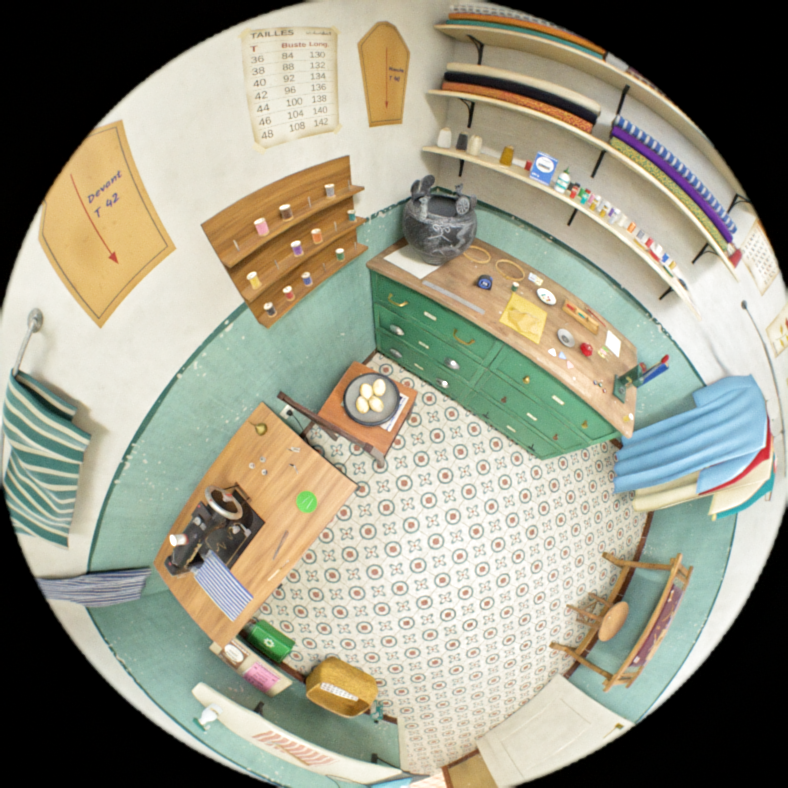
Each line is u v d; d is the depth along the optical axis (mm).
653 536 1089
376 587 1224
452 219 735
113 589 288
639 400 1141
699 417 633
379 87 335
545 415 1115
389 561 1298
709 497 641
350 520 1393
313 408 1482
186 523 660
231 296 577
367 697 676
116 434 377
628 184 399
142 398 442
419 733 578
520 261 1121
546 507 1428
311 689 652
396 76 311
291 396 1189
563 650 869
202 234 377
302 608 1125
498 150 672
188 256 381
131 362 368
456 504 1449
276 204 485
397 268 1028
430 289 976
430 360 1430
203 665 437
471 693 809
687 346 639
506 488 1489
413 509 1434
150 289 334
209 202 332
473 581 1242
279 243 592
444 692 834
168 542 609
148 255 280
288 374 1065
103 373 291
